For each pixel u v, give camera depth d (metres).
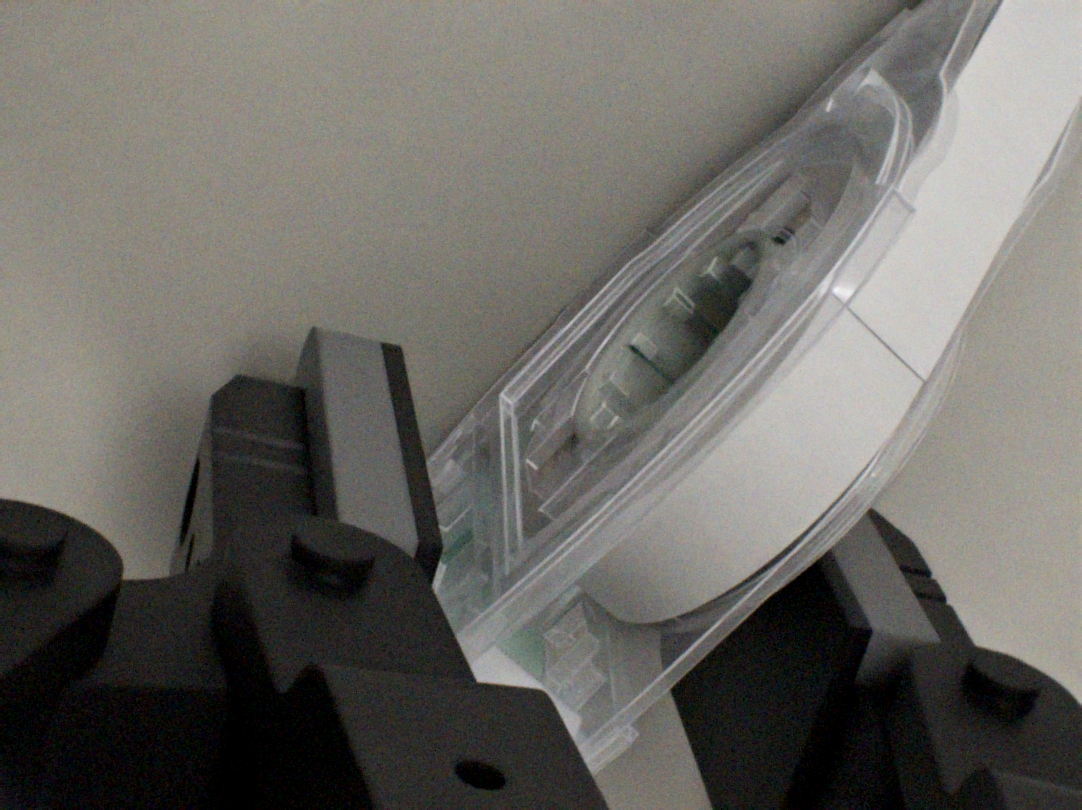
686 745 0.203
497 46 0.186
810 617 0.161
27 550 0.126
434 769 0.110
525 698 0.119
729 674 0.175
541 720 0.117
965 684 0.148
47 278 0.191
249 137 0.188
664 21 0.185
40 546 0.127
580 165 0.189
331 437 0.158
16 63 0.186
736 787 0.168
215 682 0.132
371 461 0.156
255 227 0.190
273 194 0.189
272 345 0.193
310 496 0.158
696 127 0.188
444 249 0.191
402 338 0.193
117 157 0.188
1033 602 0.200
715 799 0.172
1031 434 0.195
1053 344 0.193
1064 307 0.192
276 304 0.192
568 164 0.189
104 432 0.195
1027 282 0.192
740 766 0.168
